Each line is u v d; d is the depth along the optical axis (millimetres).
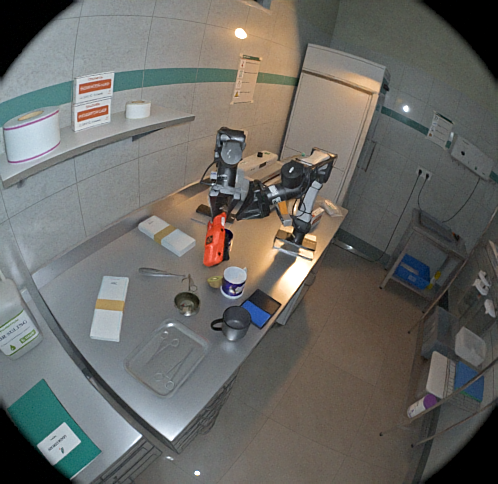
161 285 949
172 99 992
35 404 468
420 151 2026
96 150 810
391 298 2384
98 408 560
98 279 898
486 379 936
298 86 1819
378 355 1845
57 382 568
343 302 2250
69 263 887
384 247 2692
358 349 1876
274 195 774
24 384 506
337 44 1934
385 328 2075
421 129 1920
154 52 766
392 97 1936
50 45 417
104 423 530
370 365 1765
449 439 898
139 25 630
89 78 535
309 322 2028
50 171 675
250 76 1339
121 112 795
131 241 1093
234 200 759
